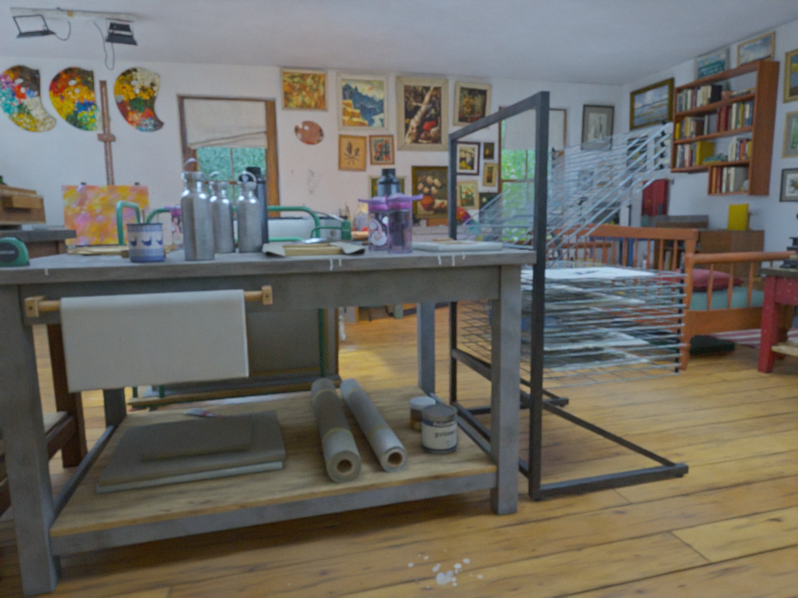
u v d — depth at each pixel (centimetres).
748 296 314.8
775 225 538.5
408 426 190.0
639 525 154.6
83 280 119.8
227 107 623.9
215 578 134.4
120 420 201.6
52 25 492.0
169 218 618.2
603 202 744.1
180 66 599.9
